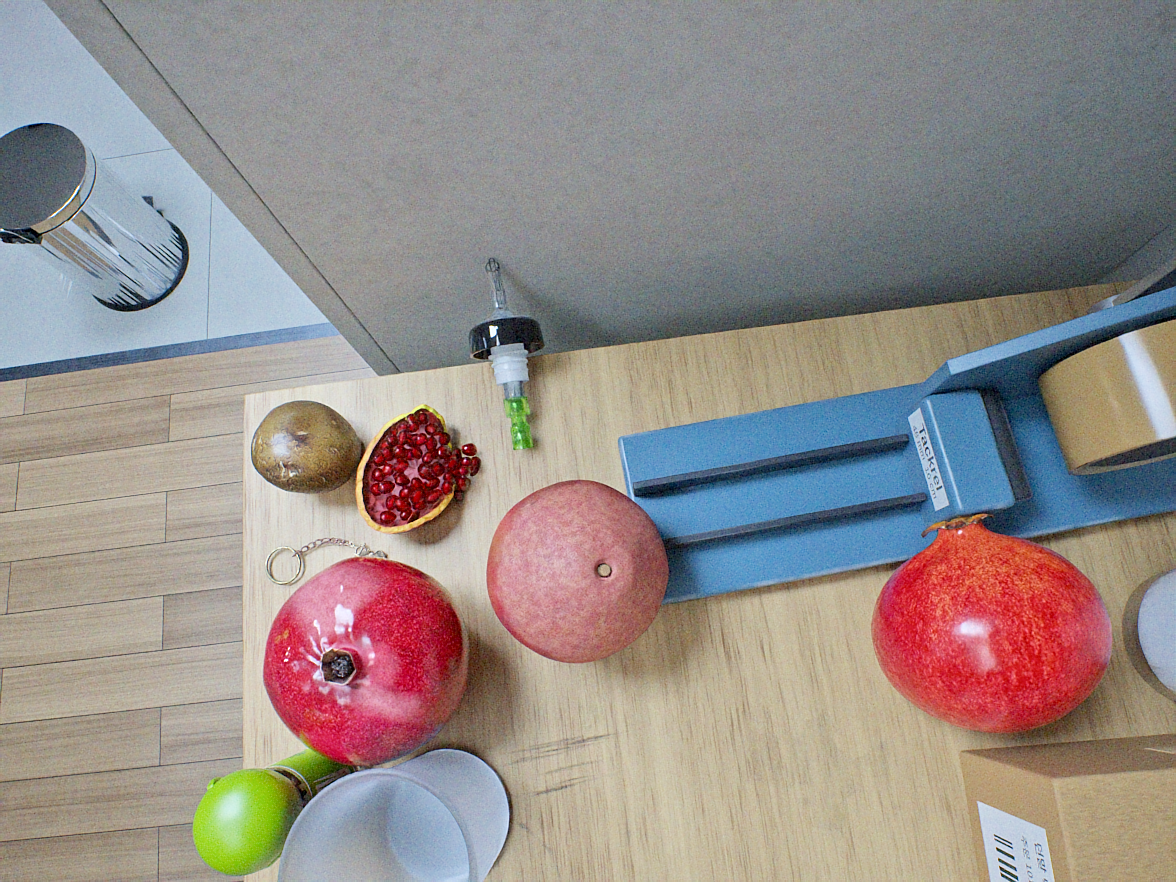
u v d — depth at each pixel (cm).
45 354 141.4
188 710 122.6
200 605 127.1
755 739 37.9
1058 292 43.4
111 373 139.5
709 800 37.3
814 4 26.9
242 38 25.4
